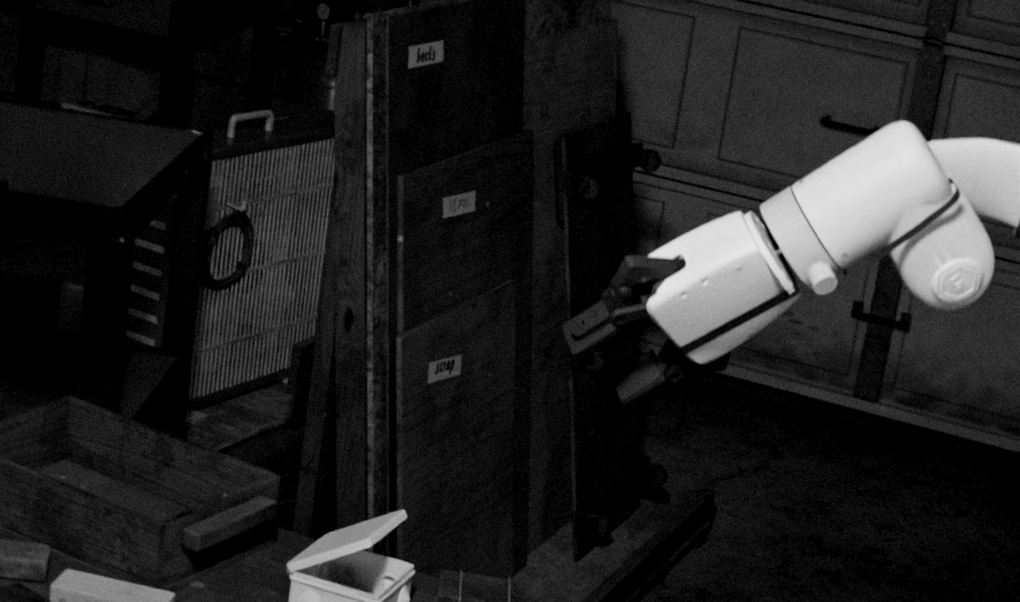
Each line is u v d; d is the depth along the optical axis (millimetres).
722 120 5959
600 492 4596
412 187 3748
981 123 5674
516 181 4192
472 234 4016
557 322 4532
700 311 1601
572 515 4497
